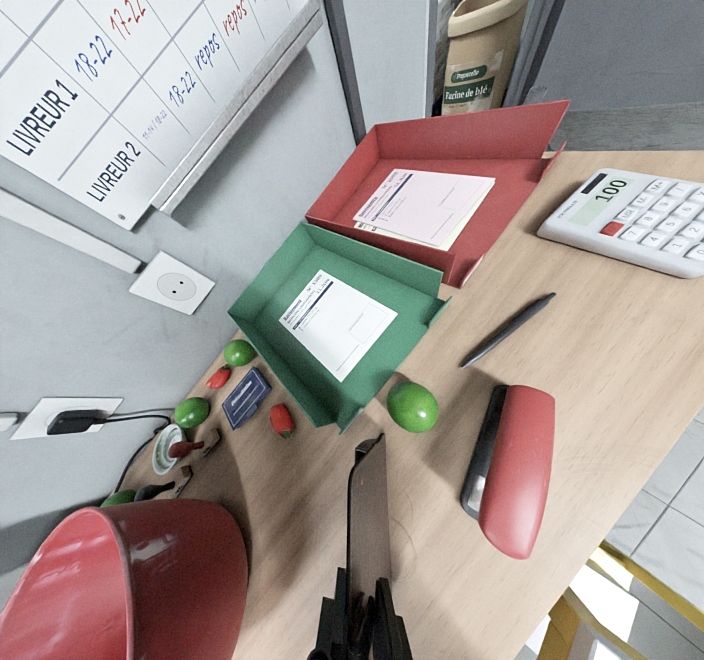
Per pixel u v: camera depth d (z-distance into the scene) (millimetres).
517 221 254
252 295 374
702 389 152
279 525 250
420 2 331
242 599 208
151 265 265
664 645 486
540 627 389
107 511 183
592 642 134
